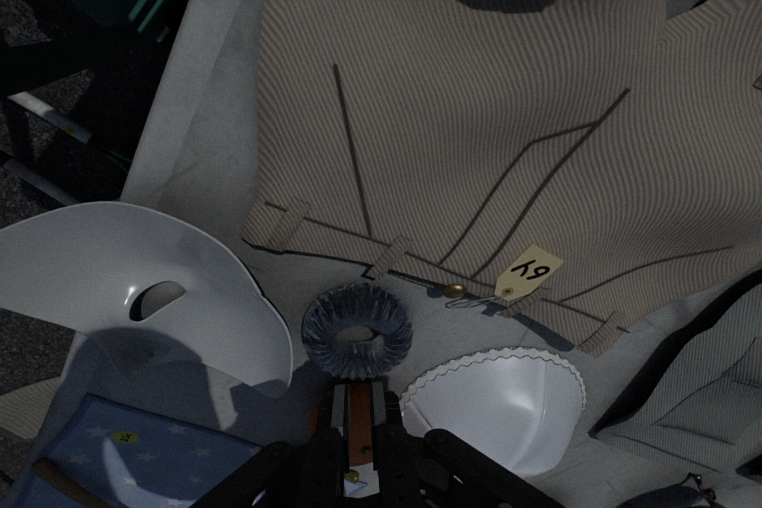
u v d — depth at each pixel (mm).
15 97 856
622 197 229
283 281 283
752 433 382
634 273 273
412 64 193
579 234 242
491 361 331
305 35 184
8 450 1588
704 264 267
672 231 244
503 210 238
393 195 229
